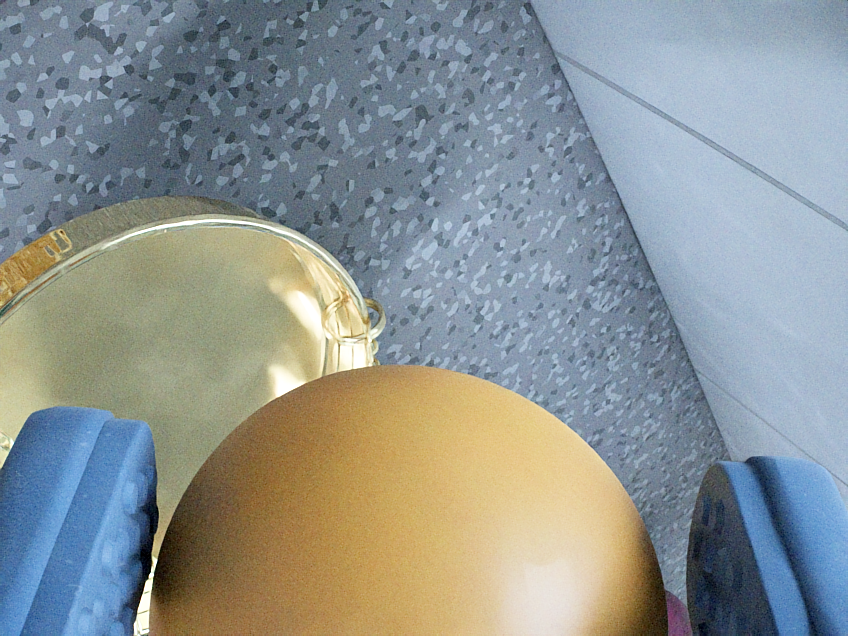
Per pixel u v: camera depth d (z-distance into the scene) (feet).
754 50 0.719
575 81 0.995
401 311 1.038
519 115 1.003
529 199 1.062
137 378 0.686
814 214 0.822
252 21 0.810
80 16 0.733
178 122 0.817
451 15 0.908
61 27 0.729
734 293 1.072
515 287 1.110
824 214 0.809
